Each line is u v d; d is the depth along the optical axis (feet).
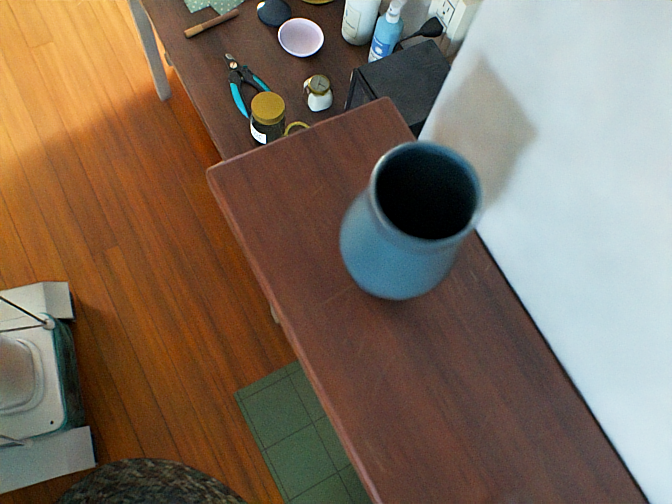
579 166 1.170
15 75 5.842
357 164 1.700
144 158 5.713
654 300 1.144
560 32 1.059
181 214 5.563
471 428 1.480
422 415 1.476
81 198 5.489
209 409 4.990
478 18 1.252
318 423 5.053
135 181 5.618
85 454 4.372
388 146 1.735
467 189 1.195
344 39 3.434
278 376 5.146
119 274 5.289
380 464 1.422
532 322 1.606
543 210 1.345
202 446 4.882
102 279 5.266
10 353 3.797
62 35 6.071
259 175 1.647
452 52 3.007
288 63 3.325
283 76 3.290
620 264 1.187
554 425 1.511
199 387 5.041
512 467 1.460
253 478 4.848
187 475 4.777
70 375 4.502
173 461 4.800
